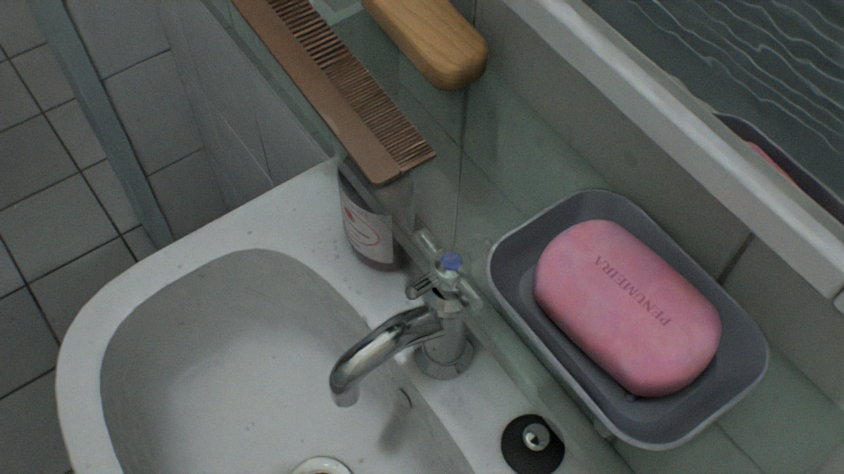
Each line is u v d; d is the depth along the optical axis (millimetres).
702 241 410
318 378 795
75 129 1881
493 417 638
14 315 1639
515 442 620
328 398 787
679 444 349
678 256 399
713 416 355
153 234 1617
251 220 729
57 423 1527
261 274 749
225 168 1465
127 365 704
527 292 405
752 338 379
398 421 740
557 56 433
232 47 991
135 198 1512
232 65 1037
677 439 350
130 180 1469
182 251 712
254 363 799
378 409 765
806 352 387
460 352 638
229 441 765
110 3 1200
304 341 803
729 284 410
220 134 1340
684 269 398
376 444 762
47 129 1880
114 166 1522
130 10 1229
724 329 390
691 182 394
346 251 713
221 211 1715
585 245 381
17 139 1864
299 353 804
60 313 1642
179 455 750
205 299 741
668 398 378
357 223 649
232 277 740
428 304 566
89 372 655
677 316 362
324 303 740
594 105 428
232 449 762
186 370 775
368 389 767
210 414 775
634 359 356
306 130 904
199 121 1441
